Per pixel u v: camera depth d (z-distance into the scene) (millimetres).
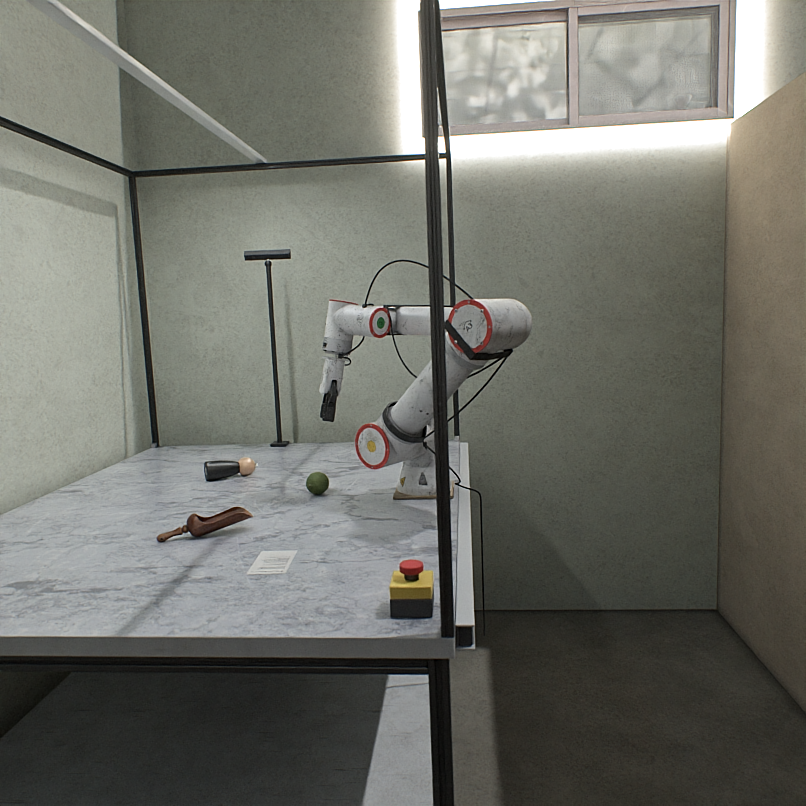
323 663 1070
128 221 2660
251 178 2723
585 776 1847
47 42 2161
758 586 2393
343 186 2698
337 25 2618
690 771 1850
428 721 1717
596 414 2738
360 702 1812
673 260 2634
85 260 2345
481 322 1433
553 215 2647
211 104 2697
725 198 2587
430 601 1092
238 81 2676
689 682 2281
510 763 1912
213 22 2654
